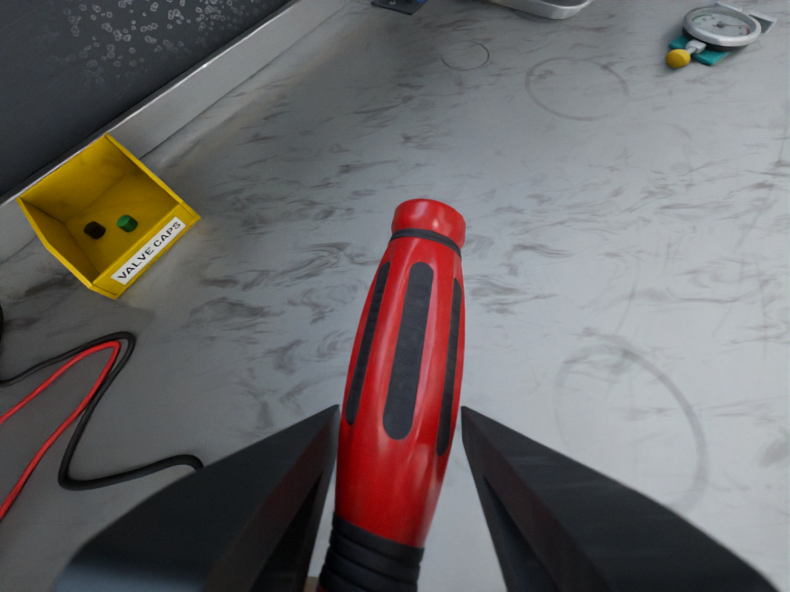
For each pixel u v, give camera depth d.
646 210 0.240
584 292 0.213
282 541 0.077
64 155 0.302
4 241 0.285
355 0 0.490
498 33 0.394
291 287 0.243
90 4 0.283
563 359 0.193
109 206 0.309
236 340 0.225
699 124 0.278
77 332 0.243
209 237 0.278
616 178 0.259
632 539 0.050
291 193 0.294
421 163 0.294
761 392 0.171
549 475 0.068
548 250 0.233
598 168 0.267
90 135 0.315
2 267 0.288
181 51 0.353
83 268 0.249
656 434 0.168
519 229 0.245
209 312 0.239
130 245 0.279
